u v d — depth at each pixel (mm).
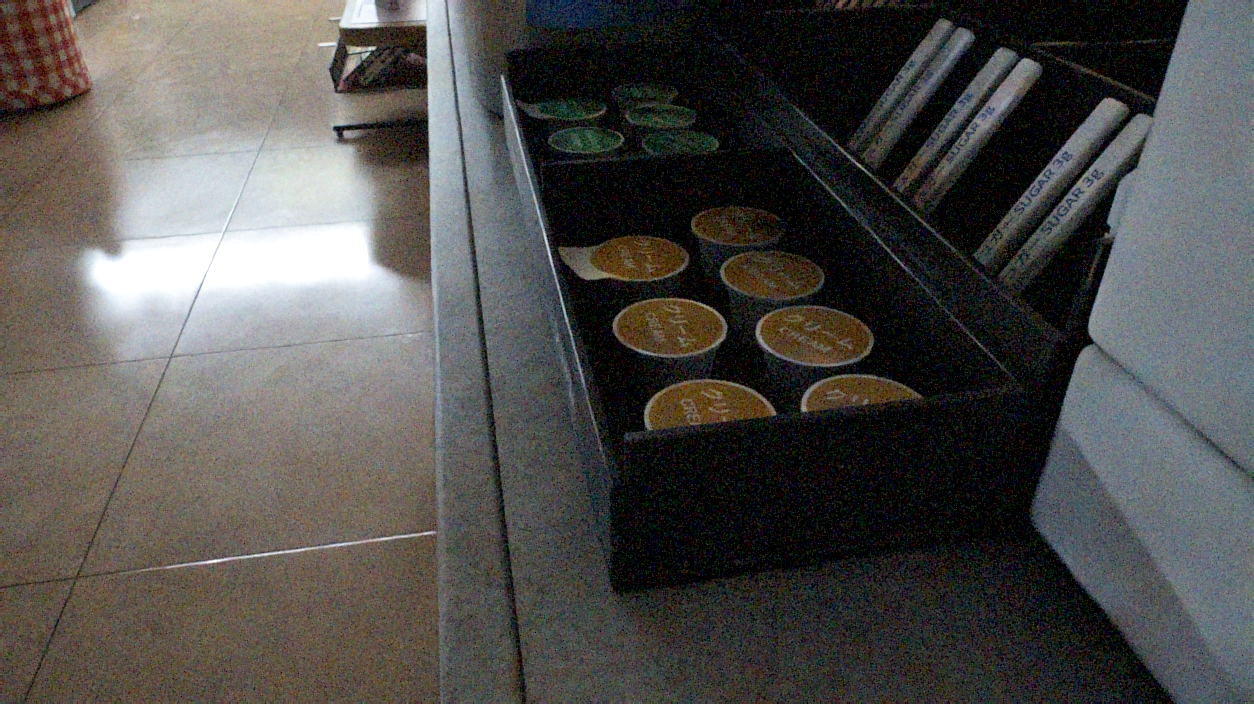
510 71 511
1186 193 174
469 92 612
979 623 229
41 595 1286
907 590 238
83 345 1853
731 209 371
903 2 447
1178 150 174
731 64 450
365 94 3287
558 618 231
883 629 227
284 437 1591
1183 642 187
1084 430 211
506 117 503
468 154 512
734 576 243
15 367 1785
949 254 263
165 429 1612
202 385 1728
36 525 1407
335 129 2890
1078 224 300
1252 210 159
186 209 2430
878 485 233
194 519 1417
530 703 210
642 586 237
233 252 2208
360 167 2678
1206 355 173
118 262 2168
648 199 374
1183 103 172
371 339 1864
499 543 254
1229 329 167
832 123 438
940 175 364
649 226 380
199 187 2559
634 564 232
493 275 389
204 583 1304
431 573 1318
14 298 2022
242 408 1664
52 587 1299
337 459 1539
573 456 286
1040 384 226
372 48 2871
